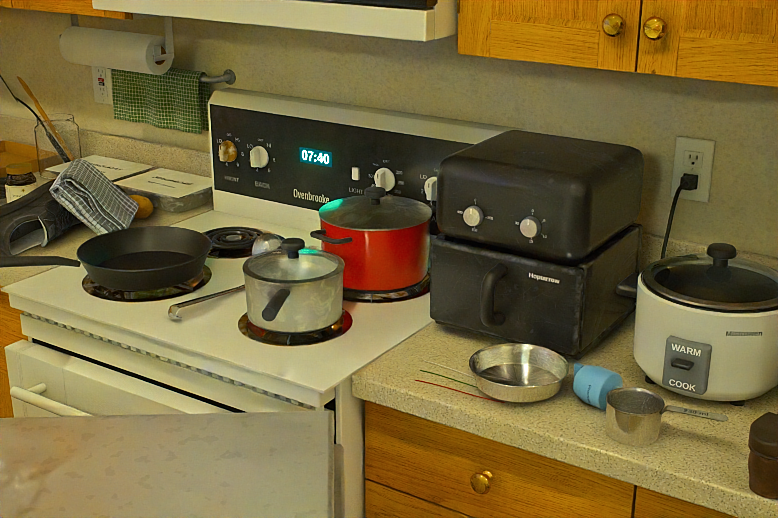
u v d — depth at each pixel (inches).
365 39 87.05
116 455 51.40
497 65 81.04
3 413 90.30
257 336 69.99
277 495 48.13
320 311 69.20
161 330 71.08
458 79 83.29
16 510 46.96
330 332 71.24
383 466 67.35
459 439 63.25
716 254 61.30
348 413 65.80
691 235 76.36
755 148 72.02
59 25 107.09
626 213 67.86
